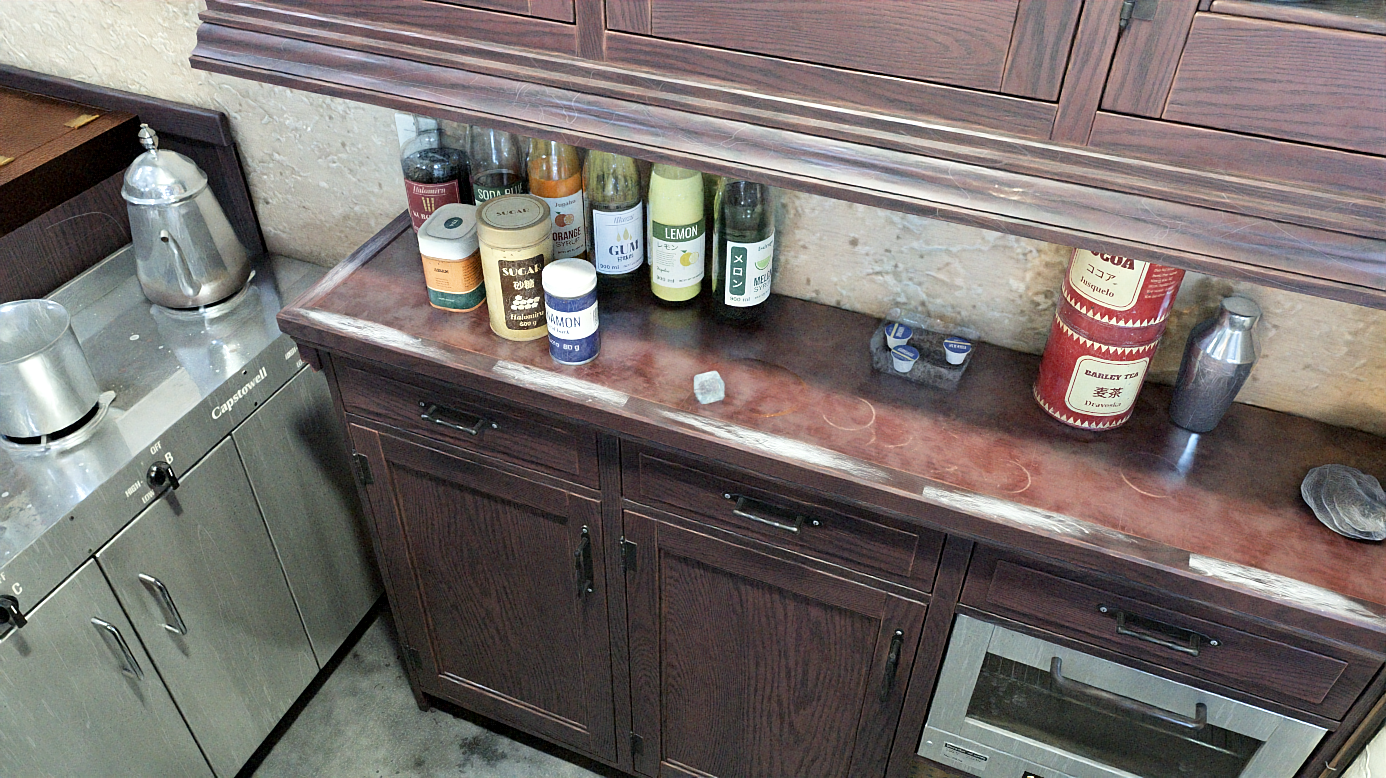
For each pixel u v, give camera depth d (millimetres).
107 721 1436
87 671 1378
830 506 1187
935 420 1187
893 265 1295
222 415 1498
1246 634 1056
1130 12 757
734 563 1319
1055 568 1108
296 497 1714
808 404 1207
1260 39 740
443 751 1889
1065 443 1158
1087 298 1085
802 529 1225
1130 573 1035
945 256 1257
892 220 1254
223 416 1500
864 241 1290
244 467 1577
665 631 1482
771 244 1269
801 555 1259
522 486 1398
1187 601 1039
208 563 1550
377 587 2032
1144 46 773
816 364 1267
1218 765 1327
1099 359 1114
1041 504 1083
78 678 1367
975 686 1416
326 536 1824
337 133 1534
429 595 1693
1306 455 1146
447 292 1330
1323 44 727
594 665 1606
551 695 1735
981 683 1420
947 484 1101
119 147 1631
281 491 1672
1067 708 1390
